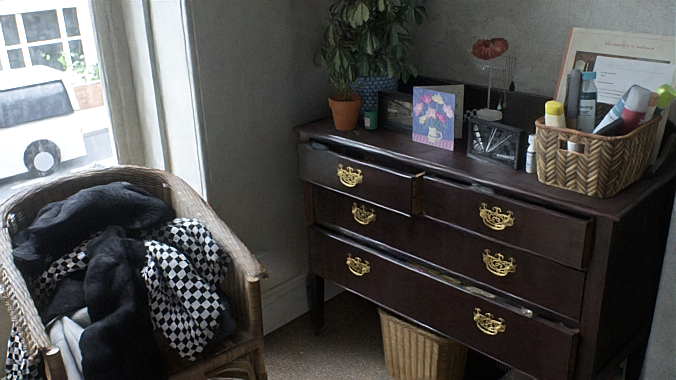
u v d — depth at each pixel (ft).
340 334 8.156
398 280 6.617
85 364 4.823
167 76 6.933
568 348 5.414
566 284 5.363
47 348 4.701
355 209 6.899
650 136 5.215
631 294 5.803
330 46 7.011
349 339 8.053
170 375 5.323
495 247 5.761
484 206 5.591
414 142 6.499
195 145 6.943
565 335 5.397
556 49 6.380
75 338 4.985
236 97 7.042
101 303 5.079
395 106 6.860
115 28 7.053
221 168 7.135
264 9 7.017
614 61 5.927
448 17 7.137
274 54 7.269
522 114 6.682
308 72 7.703
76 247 5.505
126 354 4.996
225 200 7.286
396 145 6.430
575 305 5.361
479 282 6.000
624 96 5.170
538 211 5.232
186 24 6.408
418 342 6.843
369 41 6.632
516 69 6.745
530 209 5.279
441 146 6.320
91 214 5.596
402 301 6.667
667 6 5.574
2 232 5.690
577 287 5.299
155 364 5.182
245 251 5.822
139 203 5.702
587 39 6.095
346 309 8.675
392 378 7.347
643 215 5.495
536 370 5.716
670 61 5.614
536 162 5.605
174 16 6.509
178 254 5.548
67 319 5.108
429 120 6.333
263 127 7.418
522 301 5.731
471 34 6.998
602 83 5.989
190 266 5.536
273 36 7.196
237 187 7.363
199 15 6.468
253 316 5.667
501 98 6.799
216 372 5.570
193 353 5.392
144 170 6.626
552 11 6.296
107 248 5.300
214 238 6.045
